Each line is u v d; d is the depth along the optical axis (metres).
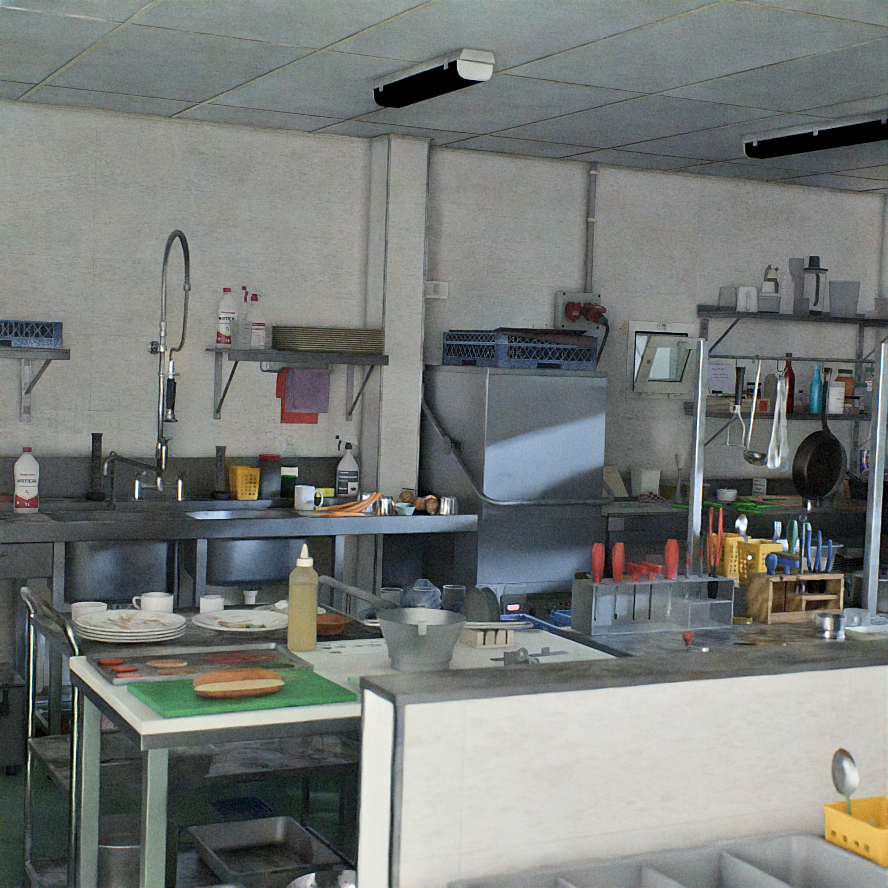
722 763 1.939
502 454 6.075
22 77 5.285
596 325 7.014
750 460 4.679
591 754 1.844
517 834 1.803
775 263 7.559
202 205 6.181
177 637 3.702
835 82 4.819
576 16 4.021
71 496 5.994
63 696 6.060
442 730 1.746
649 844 1.894
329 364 6.489
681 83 4.935
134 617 3.759
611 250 7.107
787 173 7.152
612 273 7.119
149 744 2.723
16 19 4.322
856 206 7.775
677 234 7.274
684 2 3.819
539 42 4.372
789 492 7.673
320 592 6.544
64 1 4.068
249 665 3.216
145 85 5.356
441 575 6.198
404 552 6.112
